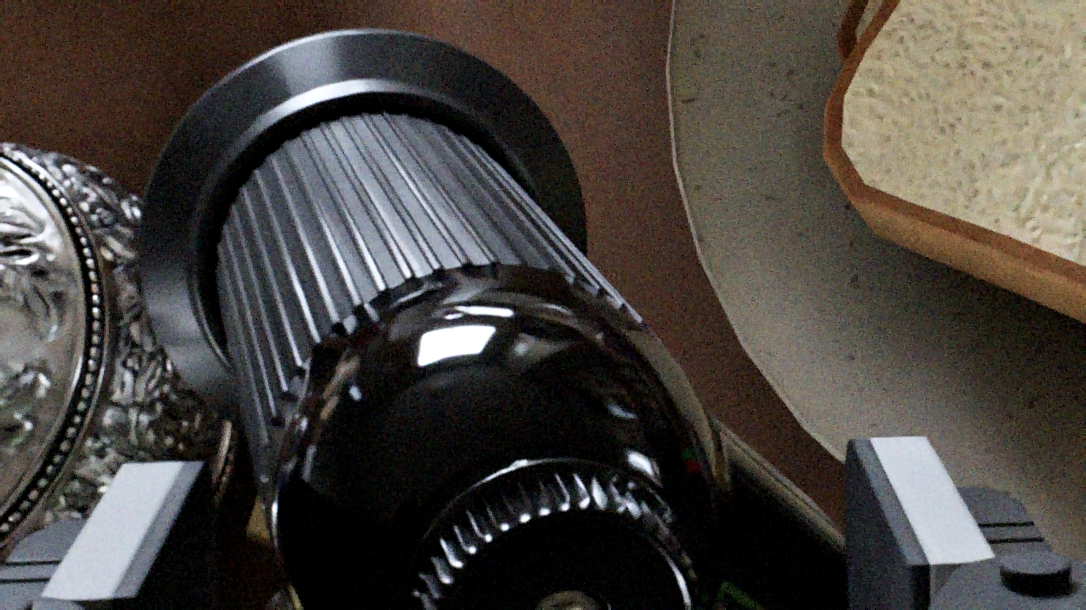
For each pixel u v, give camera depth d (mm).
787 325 389
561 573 174
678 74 409
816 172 404
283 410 203
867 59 372
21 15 484
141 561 170
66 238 383
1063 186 356
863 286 394
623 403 190
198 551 191
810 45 414
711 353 416
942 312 392
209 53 468
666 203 429
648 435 191
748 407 410
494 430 185
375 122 285
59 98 474
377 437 186
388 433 186
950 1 372
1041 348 388
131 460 382
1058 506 368
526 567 173
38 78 477
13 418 368
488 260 210
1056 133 360
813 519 209
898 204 362
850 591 205
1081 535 364
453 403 186
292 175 270
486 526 174
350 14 462
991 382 384
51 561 182
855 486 200
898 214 362
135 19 476
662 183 430
